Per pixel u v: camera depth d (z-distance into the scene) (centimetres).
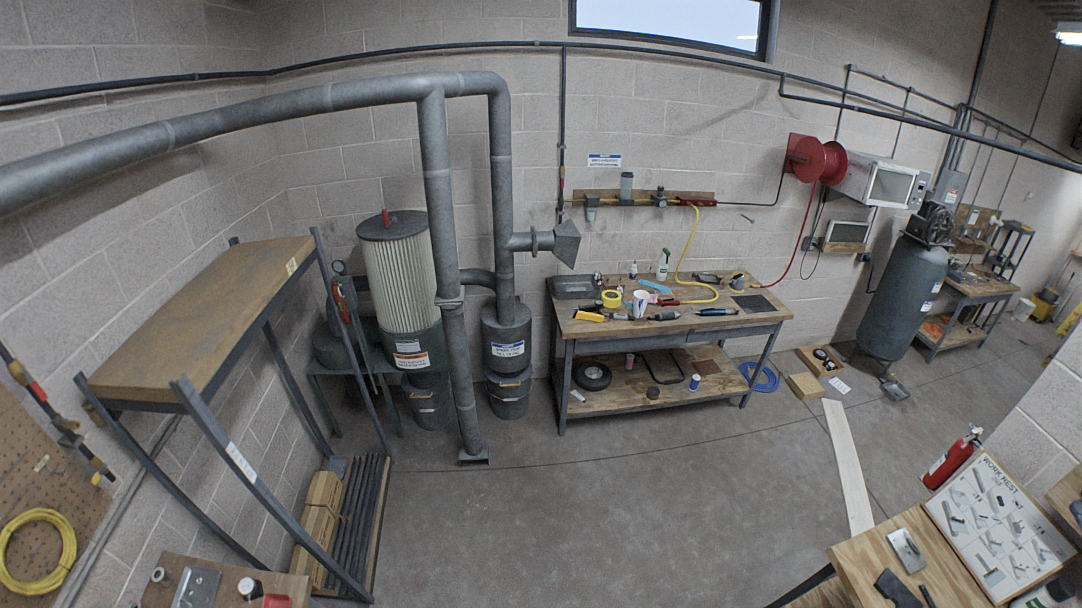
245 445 143.2
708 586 150.7
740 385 244.0
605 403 236.9
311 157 187.1
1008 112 184.0
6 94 37.5
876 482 181.9
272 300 107.6
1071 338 50.2
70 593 45.8
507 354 219.0
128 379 65.7
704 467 213.8
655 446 231.0
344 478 202.8
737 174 214.7
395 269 173.0
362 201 204.9
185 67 101.9
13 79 40.7
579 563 168.6
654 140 200.9
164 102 95.0
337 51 159.1
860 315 296.6
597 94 185.4
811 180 190.9
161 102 93.5
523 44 162.0
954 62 165.7
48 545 44.8
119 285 82.9
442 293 156.5
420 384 224.6
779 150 206.8
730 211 228.4
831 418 233.1
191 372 69.9
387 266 171.9
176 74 98.0
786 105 190.5
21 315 49.6
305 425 203.9
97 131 69.1
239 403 143.7
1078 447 45.4
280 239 137.9
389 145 189.9
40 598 38.2
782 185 220.2
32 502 44.1
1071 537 41.9
